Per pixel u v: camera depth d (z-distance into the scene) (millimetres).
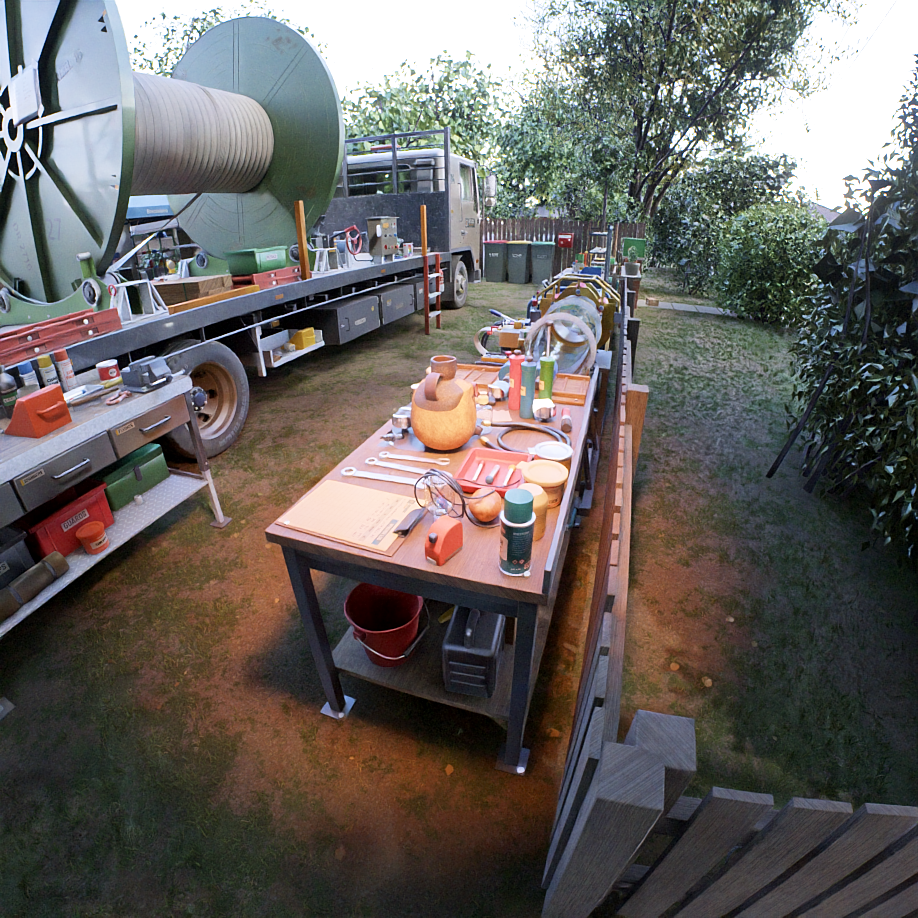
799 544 2117
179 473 2222
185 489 2101
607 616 863
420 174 5992
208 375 2951
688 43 7066
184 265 4516
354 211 6417
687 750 582
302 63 3328
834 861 550
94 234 2261
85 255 2228
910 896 551
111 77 1810
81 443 1498
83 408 1629
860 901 594
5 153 2208
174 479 2185
